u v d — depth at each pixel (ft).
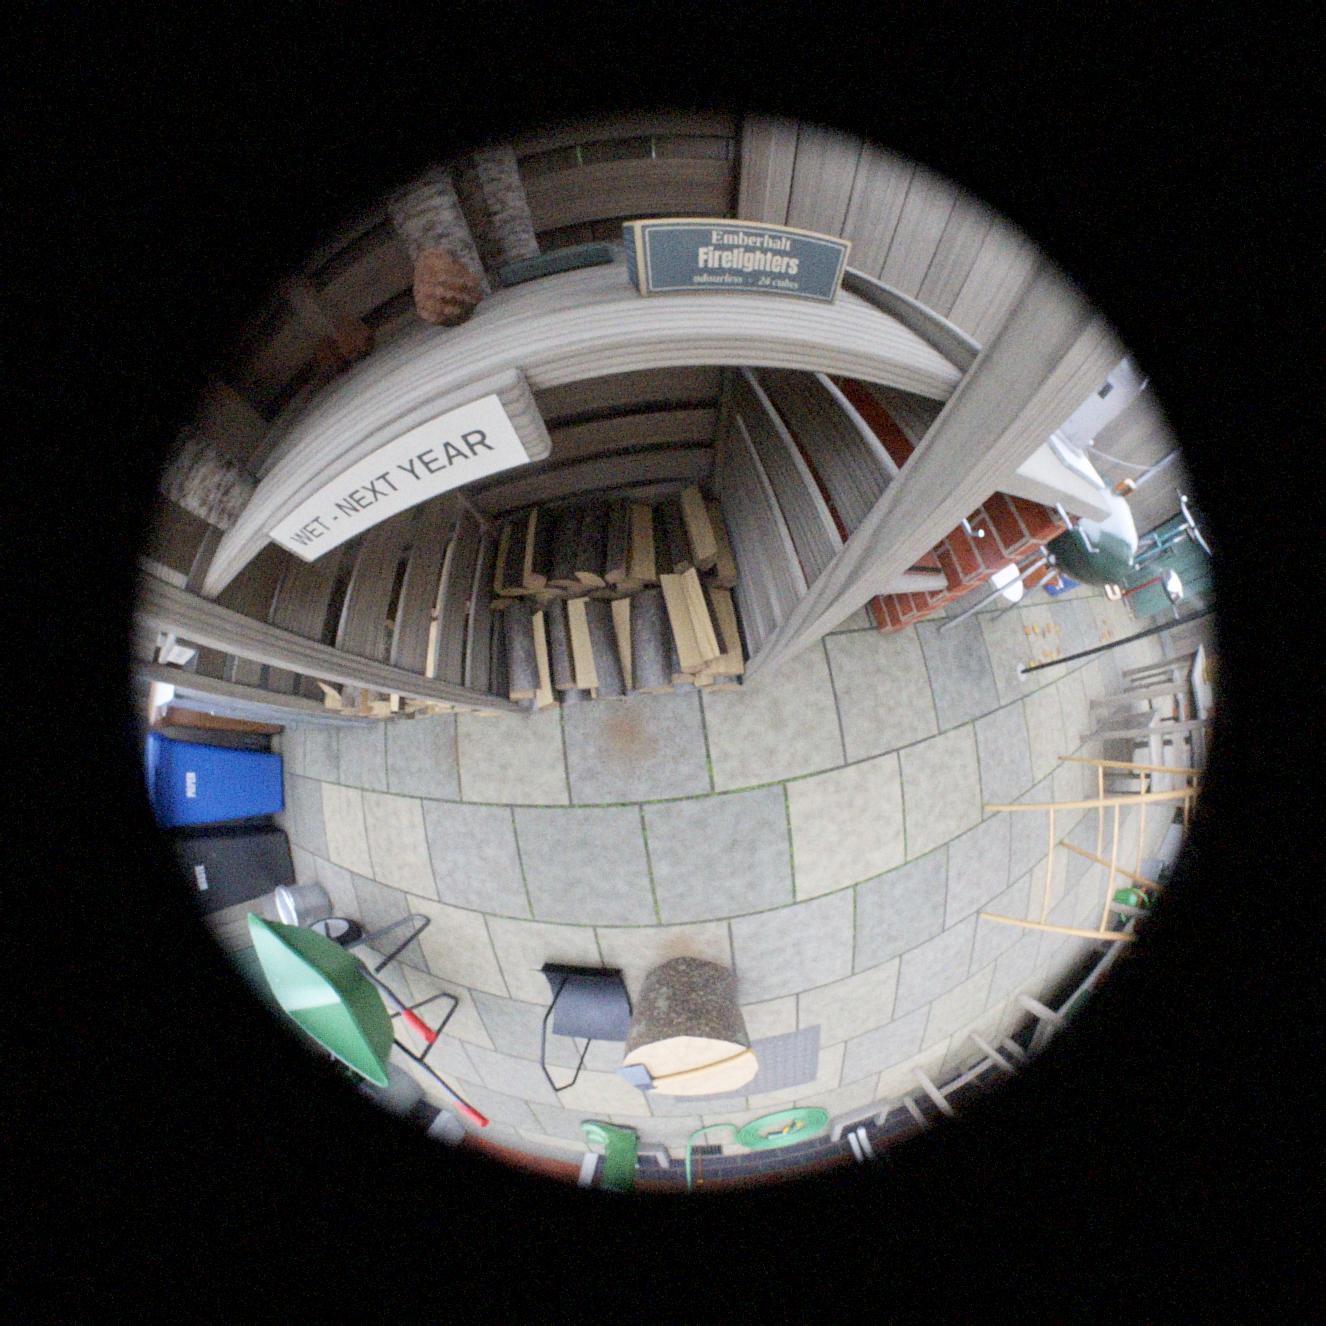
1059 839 2.139
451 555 2.056
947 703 3.004
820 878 2.568
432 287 0.271
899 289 0.818
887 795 2.773
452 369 0.290
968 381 0.251
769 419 1.257
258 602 1.285
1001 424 0.233
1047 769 2.549
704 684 2.606
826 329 0.284
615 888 2.631
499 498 2.348
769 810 2.825
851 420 0.695
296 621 0.735
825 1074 1.473
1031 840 2.268
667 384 1.611
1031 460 0.597
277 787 2.596
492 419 0.307
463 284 0.306
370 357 0.538
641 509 2.632
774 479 1.411
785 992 2.121
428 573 1.757
